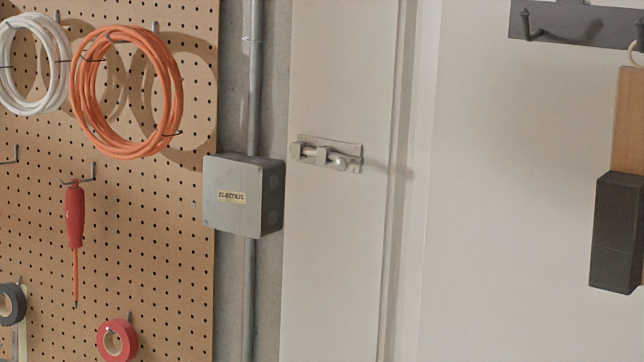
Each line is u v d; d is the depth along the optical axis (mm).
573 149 1020
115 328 1565
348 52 1143
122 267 1586
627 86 944
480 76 1062
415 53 1110
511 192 1066
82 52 1551
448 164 1101
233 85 1430
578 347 1055
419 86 1114
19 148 1671
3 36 1551
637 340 1018
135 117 1513
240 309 1497
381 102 1131
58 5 1561
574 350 1058
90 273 1629
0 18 1640
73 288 1591
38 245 1688
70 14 1550
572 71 1006
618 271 958
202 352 1523
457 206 1104
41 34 1486
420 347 1162
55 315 1695
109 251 1596
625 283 957
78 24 1545
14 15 1621
